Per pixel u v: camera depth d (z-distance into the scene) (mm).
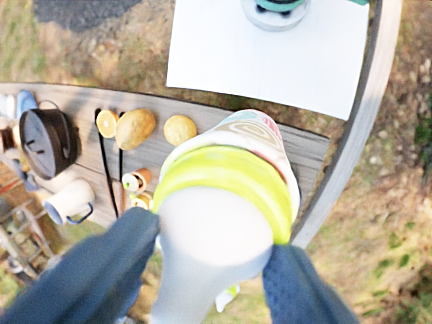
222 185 60
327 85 331
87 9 1023
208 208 54
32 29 1180
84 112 459
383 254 1229
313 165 368
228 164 61
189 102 386
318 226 1184
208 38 353
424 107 734
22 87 496
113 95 417
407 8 534
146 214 52
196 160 66
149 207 506
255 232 53
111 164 504
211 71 381
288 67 339
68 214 470
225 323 2360
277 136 129
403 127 840
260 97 379
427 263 1107
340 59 301
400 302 1428
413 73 691
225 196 55
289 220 62
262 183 58
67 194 485
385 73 709
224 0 311
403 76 727
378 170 999
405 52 663
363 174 1041
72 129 437
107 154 494
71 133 431
